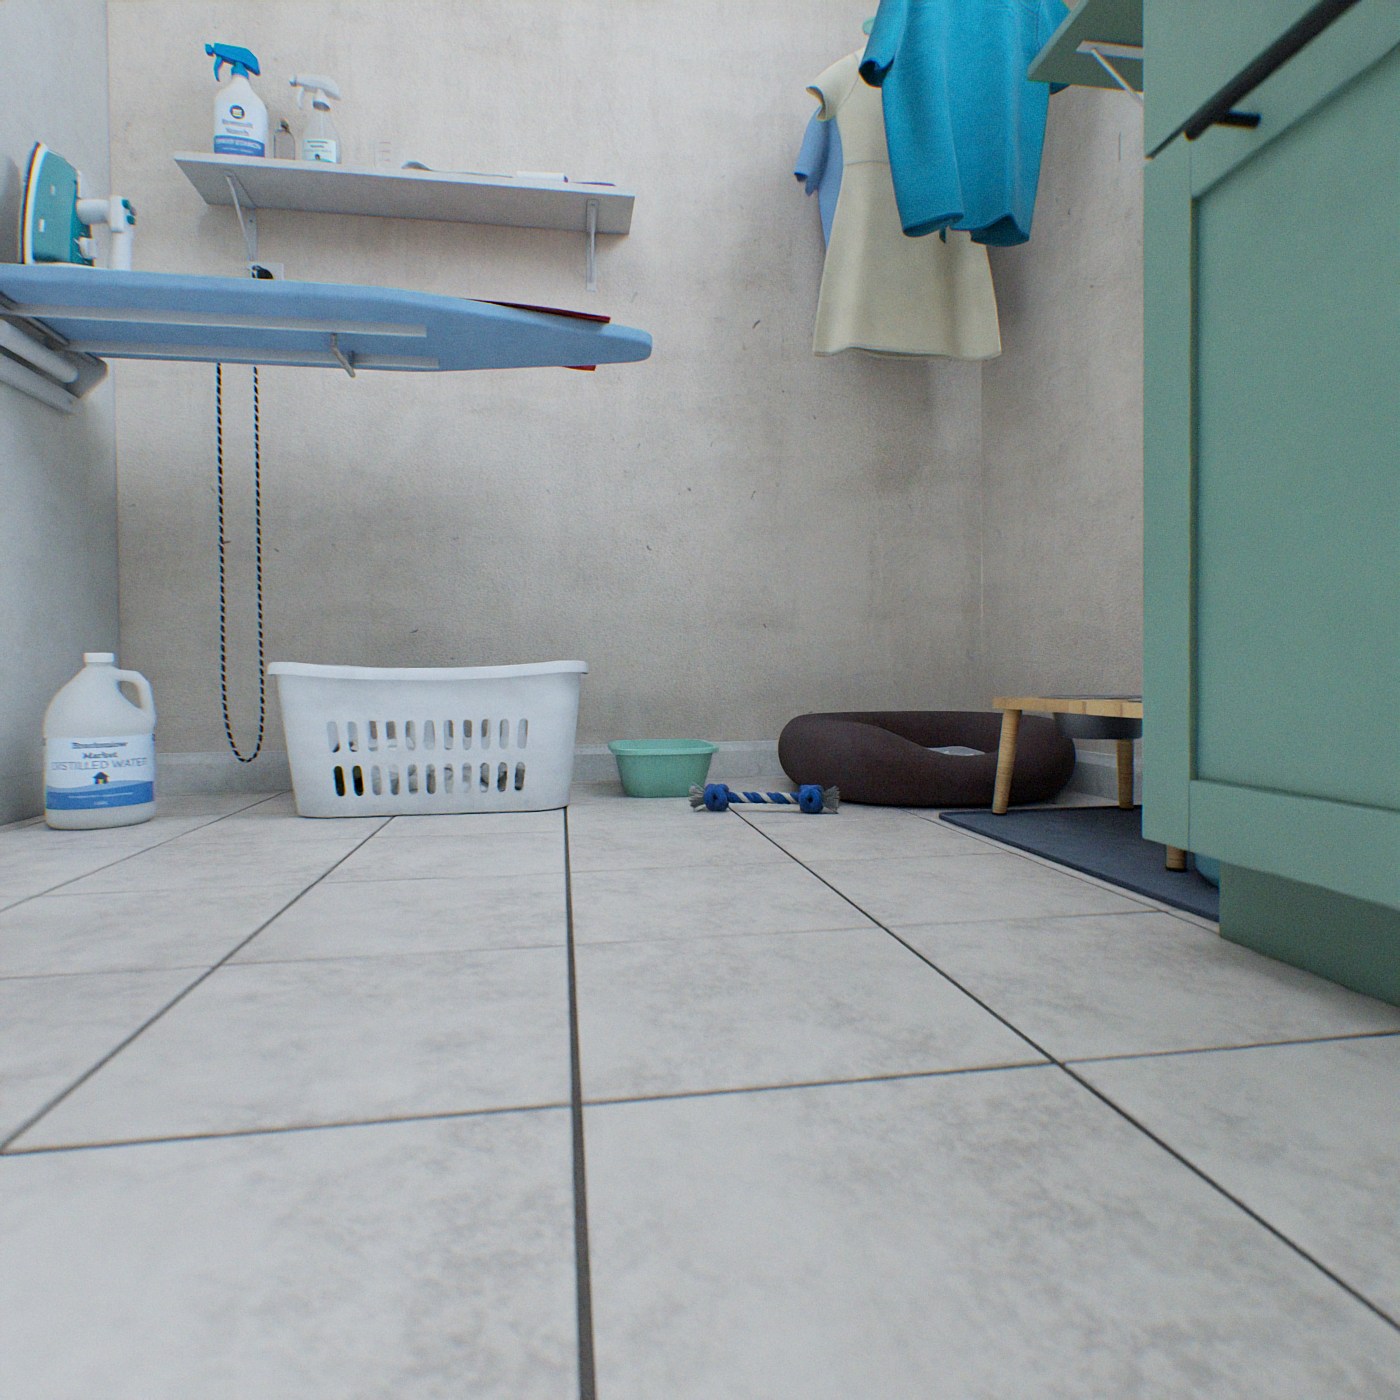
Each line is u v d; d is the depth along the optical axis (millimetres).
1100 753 1727
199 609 1917
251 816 1564
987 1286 349
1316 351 611
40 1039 598
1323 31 555
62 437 1678
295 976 720
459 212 1946
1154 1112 486
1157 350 761
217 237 1911
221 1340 324
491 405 2011
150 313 1479
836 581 2152
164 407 1899
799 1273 358
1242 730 681
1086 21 1323
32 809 1570
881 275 1885
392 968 738
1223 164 684
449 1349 319
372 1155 449
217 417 1917
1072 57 1401
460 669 1526
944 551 2196
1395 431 554
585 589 2053
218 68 1820
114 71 1872
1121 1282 351
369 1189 419
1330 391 601
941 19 1607
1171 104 741
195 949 795
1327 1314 333
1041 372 1930
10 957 777
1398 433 552
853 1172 430
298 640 1951
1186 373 726
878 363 2160
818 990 679
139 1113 495
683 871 1095
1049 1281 352
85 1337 326
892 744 1584
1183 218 728
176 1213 402
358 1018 630
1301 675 627
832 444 2144
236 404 1923
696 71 2075
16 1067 555
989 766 1574
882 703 2176
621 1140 462
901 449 2173
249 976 721
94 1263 368
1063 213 1840
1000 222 1708
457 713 1544
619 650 2068
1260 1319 330
